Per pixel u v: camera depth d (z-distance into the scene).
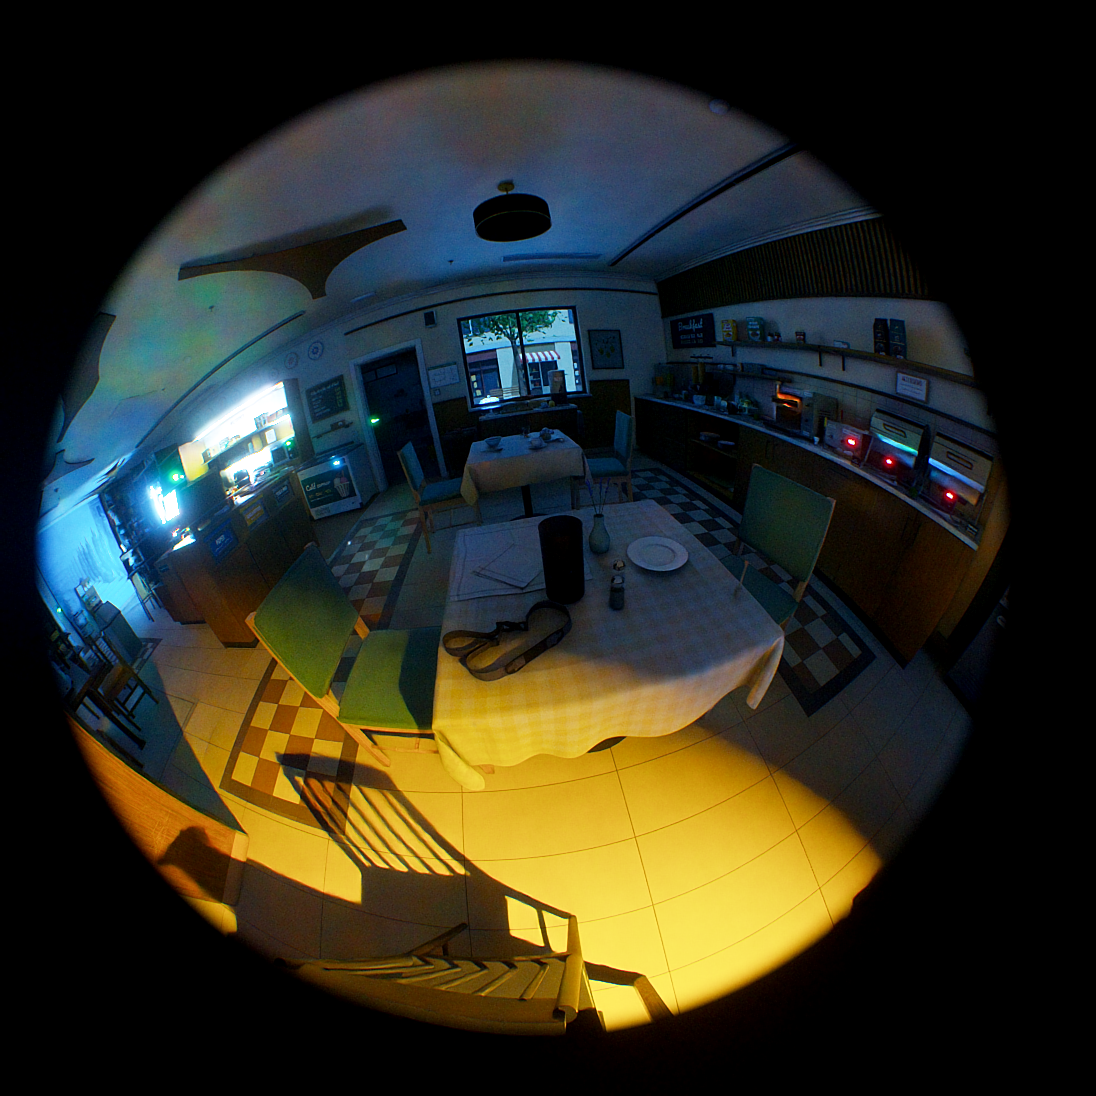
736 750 0.874
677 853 0.588
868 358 0.833
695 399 2.797
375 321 3.218
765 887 0.312
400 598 2.136
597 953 0.299
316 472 3.591
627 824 0.752
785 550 0.949
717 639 0.585
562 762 1.040
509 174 0.915
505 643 0.691
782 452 1.704
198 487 1.577
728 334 2.294
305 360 3.282
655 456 4.128
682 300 2.895
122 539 2.712
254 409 3.423
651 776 0.904
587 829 0.767
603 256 2.534
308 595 0.841
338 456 3.543
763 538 1.055
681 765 0.907
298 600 0.787
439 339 3.539
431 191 0.977
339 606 0.991
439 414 4.086
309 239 1.004
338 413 3.808
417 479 2.408
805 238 0.743
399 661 1.005
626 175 0.863
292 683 1.453
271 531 2.132
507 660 0.646
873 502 0.935
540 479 2.187
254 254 0.794
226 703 1.222
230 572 1.555
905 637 0.676
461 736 0.552
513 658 0.649
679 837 0.643
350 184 0.630
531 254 2.453
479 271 2.842
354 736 0.883
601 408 4.267
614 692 0.536
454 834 0.783
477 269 2.759
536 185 1.071
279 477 2.295
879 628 0.901
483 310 3.393
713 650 0.563
